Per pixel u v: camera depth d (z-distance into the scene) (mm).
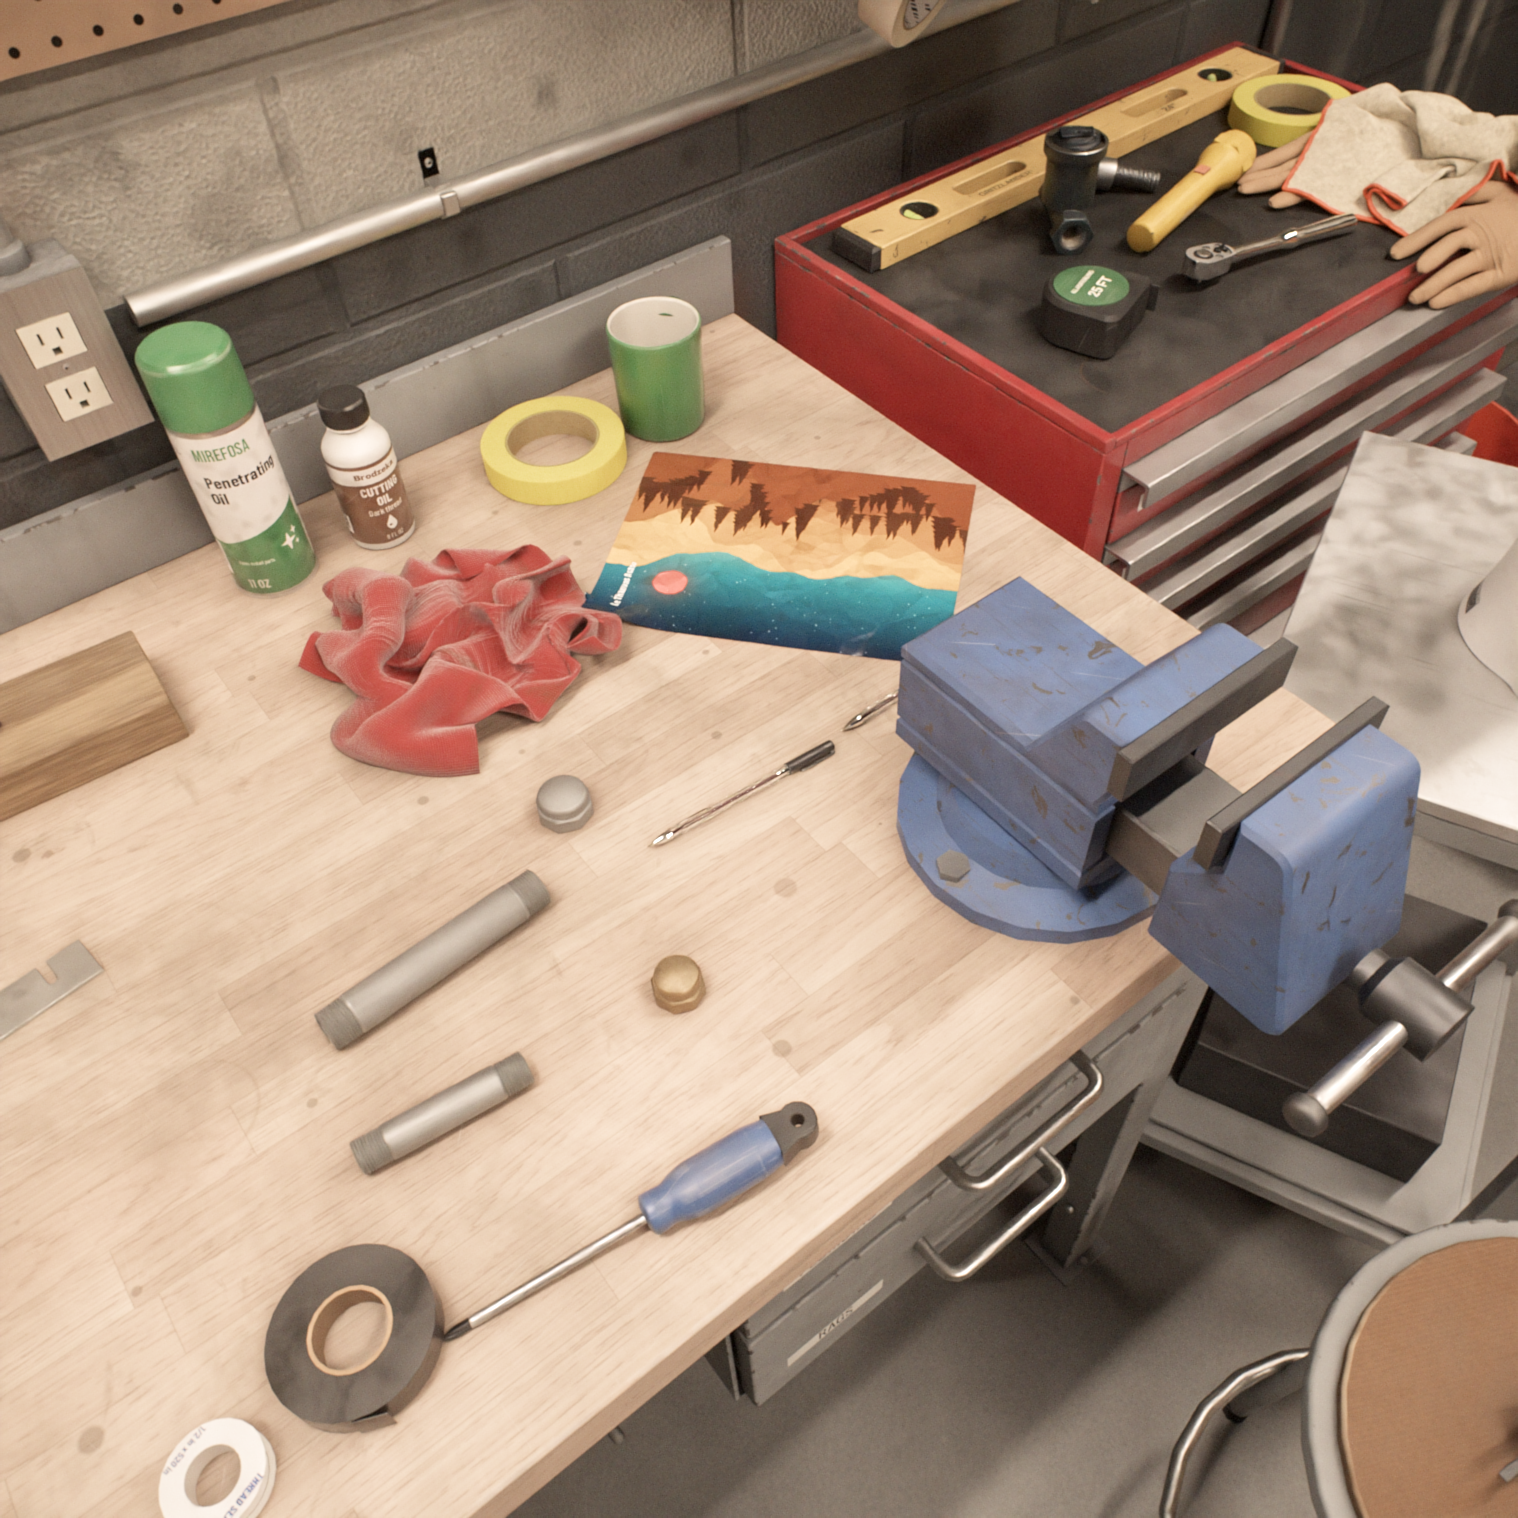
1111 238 1248
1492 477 1148
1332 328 1150
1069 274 1126
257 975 795
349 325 1043
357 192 983
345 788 889
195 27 833
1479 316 1331
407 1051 758
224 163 913
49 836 871
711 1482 1411
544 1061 750
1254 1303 1511
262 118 911
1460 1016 630
